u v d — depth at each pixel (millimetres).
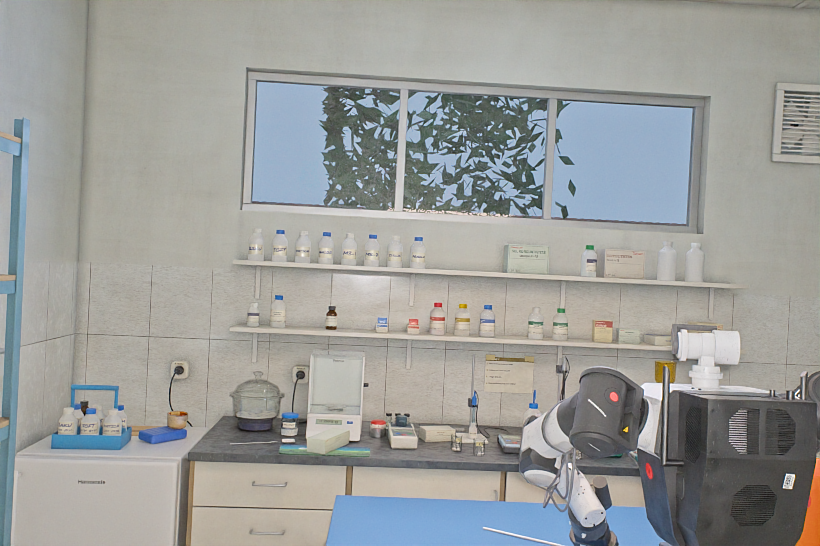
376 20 3388
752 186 3493
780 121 3474
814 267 3515
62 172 3115
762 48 3487
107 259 3338
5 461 1918
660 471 1492
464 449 2957
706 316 3490
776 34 3489
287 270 3382
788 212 3504
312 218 3385
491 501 2564
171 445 2929
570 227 3450
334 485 2768
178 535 2779
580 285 3456
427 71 3404
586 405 1504
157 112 3341
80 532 2680
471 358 3433
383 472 2777
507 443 2937
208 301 3365
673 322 3482
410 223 3409
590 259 3302
